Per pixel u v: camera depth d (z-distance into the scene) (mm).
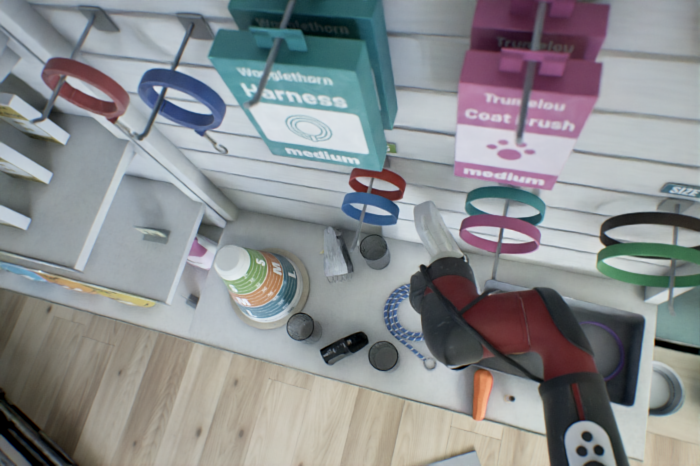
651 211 728
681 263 942
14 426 2028
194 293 1573
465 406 1101
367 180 949
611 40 472
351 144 568
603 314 1105
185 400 2037
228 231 1352
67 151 977
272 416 1954
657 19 436
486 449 1780
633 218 742
